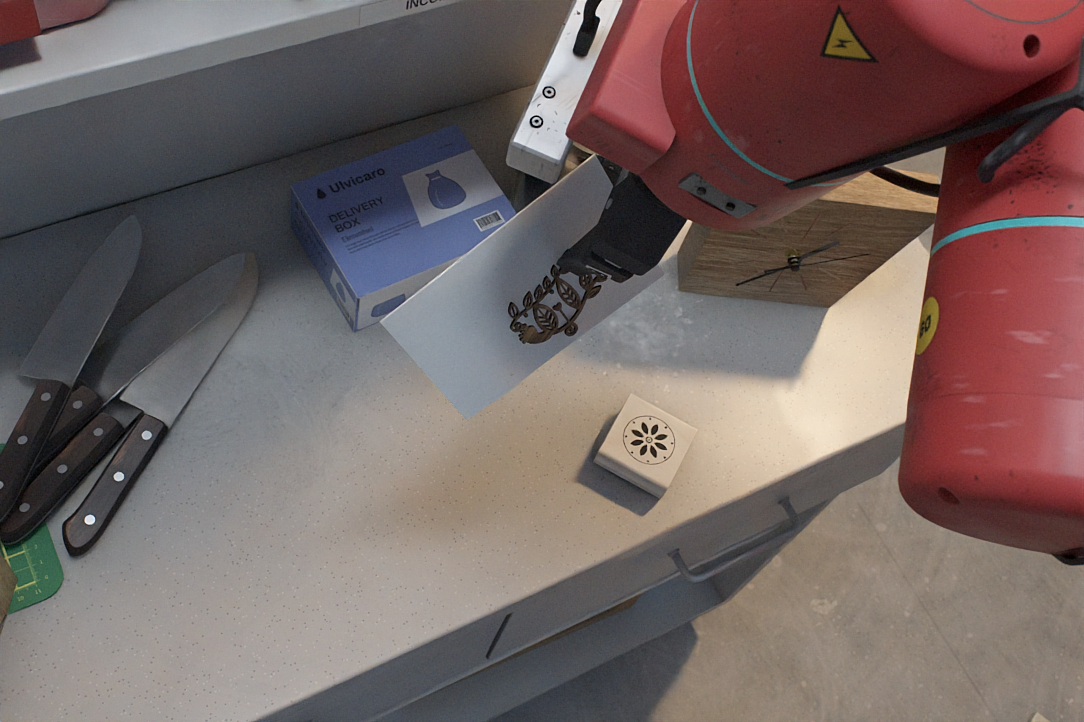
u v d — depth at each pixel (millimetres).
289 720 976
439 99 1155
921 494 407
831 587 1979
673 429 1013
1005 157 391
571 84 548
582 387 1048
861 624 1957
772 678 1889
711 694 1861
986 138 422
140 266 1031
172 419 961
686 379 1069
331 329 1034
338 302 1039
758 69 422
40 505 896
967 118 409
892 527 2050
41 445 904
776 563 1983
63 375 940
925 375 416
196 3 663
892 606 1981
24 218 1019
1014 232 400
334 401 1002
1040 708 1941
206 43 654
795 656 1913
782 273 1081
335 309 1043
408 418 1006
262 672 890
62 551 907
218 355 1004
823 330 1119
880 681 1917
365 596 929
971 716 1915
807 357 1102
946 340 409
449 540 962
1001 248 402
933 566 2028
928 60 366
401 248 1011
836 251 1049
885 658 1937
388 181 1041
